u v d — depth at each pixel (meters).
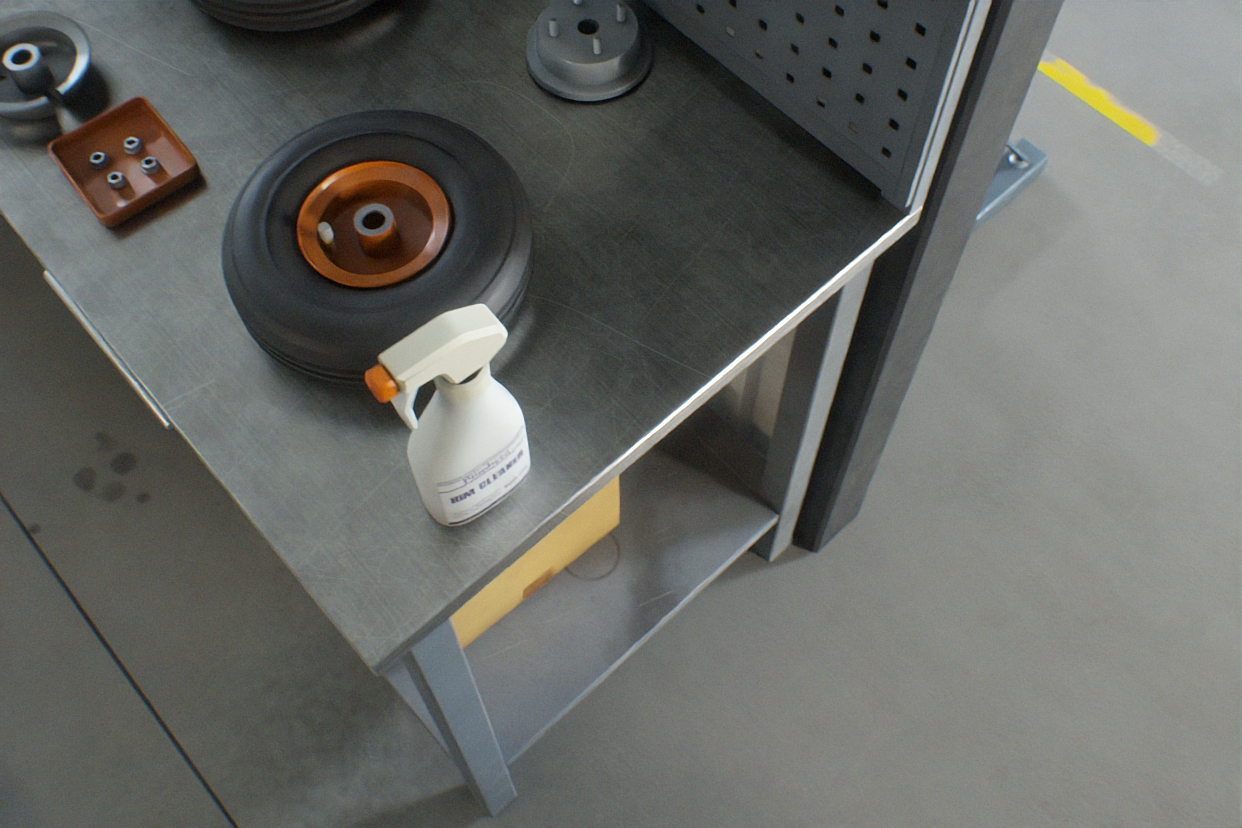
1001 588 1.908
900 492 1.989
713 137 1.215
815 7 1.071
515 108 1.236
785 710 1.819
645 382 1.081
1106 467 2.007
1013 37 1.008
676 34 1.283
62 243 1.161
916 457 2.019
